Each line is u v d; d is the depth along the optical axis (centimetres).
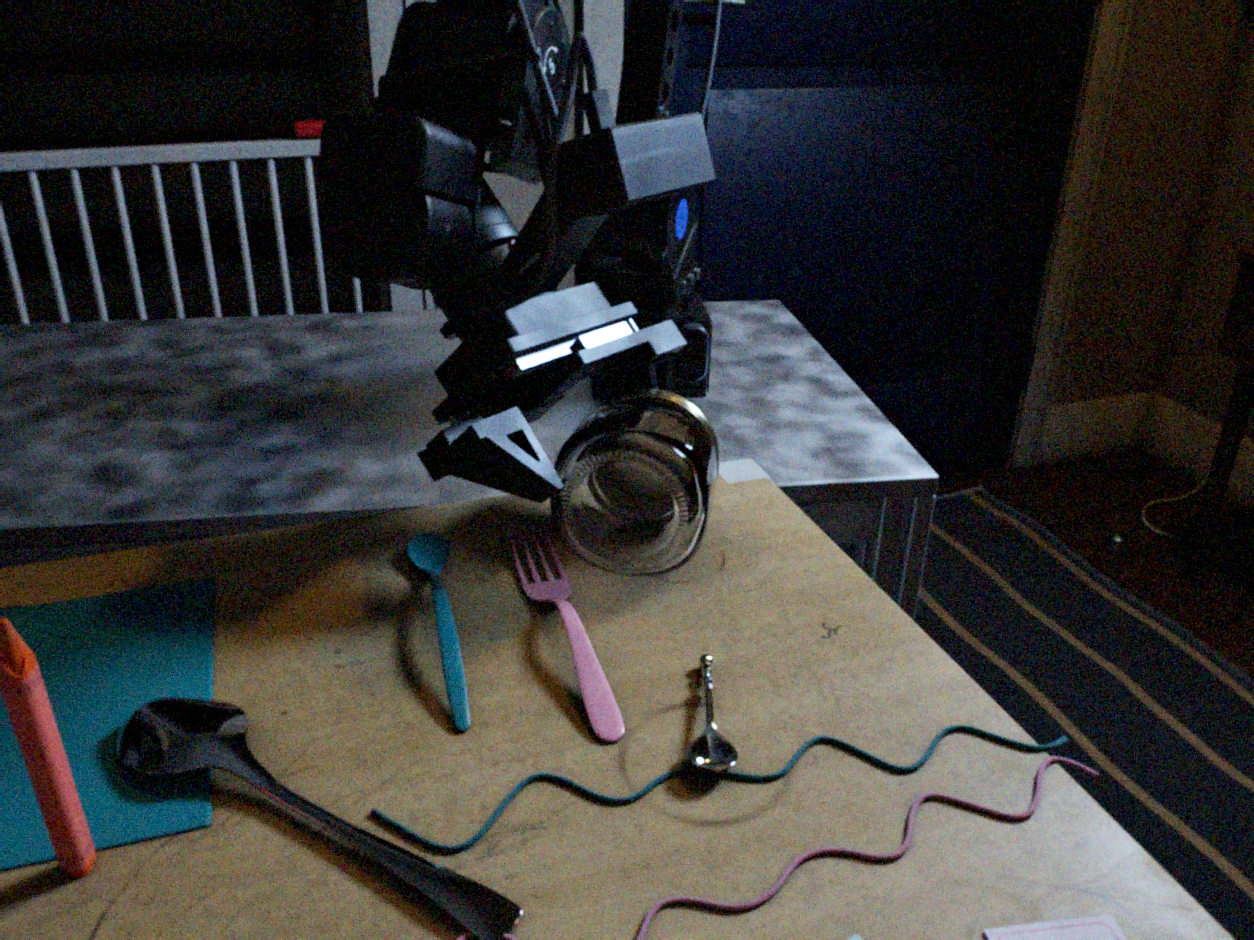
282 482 70.6
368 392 85.1
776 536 55.4
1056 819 37.4
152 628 46.6
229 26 289.3
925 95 183.8
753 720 42.0
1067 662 165.3
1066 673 162.7
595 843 36.0
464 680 42.8
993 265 205.7
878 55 177.1
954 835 36.6
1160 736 149.6
